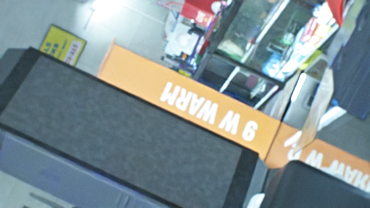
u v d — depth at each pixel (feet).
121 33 44.558
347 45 1.011
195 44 19.137
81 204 1.863
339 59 1.021
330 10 1.172
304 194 0.940
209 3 18.563
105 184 1.814
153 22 44.801
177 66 19.680
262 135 2.112
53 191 1.862
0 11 44.144
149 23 44.773
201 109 2.107
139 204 1.823
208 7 18.544
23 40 44.032
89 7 44.606
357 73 0.947
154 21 44.813
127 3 44.823
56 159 1.809
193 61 19.054
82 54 44.208
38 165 1.831
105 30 44.504
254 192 1.910
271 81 16.355
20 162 1.839
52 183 1.850
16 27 44.098
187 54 19.511
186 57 19.485
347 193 0.948
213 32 15.649
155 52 44.575
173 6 28.858
